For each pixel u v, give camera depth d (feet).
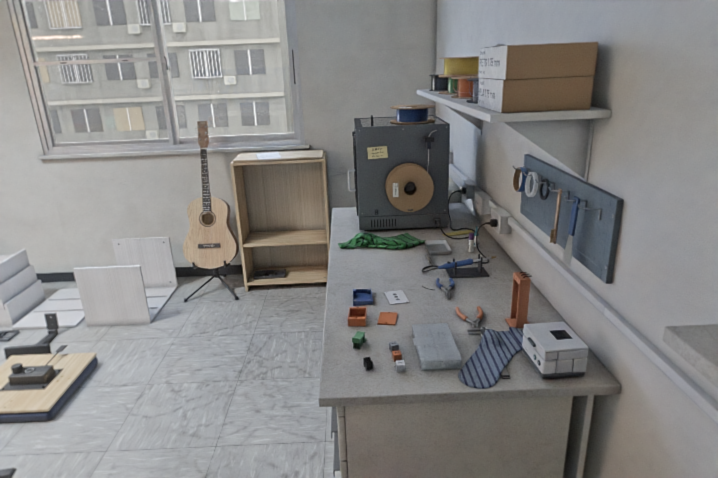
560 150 4.099
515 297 4.652
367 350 4.327
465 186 7.853
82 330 9.859
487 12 6.788
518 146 5.782
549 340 3.870
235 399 7.615
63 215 11.675
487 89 4.102
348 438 3.931
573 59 3.660
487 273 5.738
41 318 10.282
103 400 7.715
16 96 10.780
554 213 4.717
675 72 2.988
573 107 3.768
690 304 2.942
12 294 10.279
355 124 7.189
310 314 10.133
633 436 3.614
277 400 7.553
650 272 3.324
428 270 5.793
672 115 3.032
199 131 10.808
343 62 10.682
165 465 6.391
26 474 6.336
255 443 6.705
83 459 6.545
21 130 11.018
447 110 9.730
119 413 7.405
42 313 10.497
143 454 6.590
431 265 6.076
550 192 4.790
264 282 11.206
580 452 4.064
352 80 10.807
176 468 6.335
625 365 3.681
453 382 3.850
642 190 3.375
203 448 6.653
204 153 10.804
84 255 12.013
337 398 3.729
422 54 10.660
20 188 11.445
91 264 12.093
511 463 4.045
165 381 8.127
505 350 4.216
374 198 7.184
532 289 5.342
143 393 7.845
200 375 8.250
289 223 11.703
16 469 6.185
